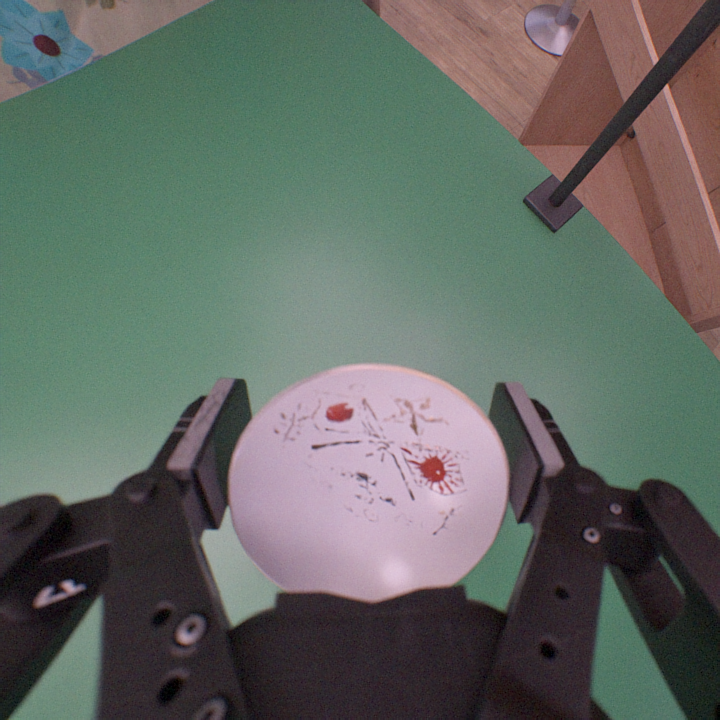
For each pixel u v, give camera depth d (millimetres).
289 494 105
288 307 429
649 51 678
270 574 96
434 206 473
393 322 441
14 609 61
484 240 473
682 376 476
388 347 435
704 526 70
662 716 397
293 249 442
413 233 463
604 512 73
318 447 107
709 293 645
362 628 52
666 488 77
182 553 53
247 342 417
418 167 480
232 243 434
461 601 57
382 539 114
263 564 96
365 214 460
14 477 361
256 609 368
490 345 450
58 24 414
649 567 80
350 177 467
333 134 475
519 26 1600
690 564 63
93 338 395
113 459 376
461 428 105
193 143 450
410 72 508
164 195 434
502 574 405
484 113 509
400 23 1521
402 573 109
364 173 470
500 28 1584
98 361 391
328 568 106
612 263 491
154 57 465
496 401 118
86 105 442
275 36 494
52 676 338
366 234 456
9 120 427
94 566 63
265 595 371
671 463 452
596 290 480
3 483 359
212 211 438
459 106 506
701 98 1013
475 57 1532
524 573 59
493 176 491
